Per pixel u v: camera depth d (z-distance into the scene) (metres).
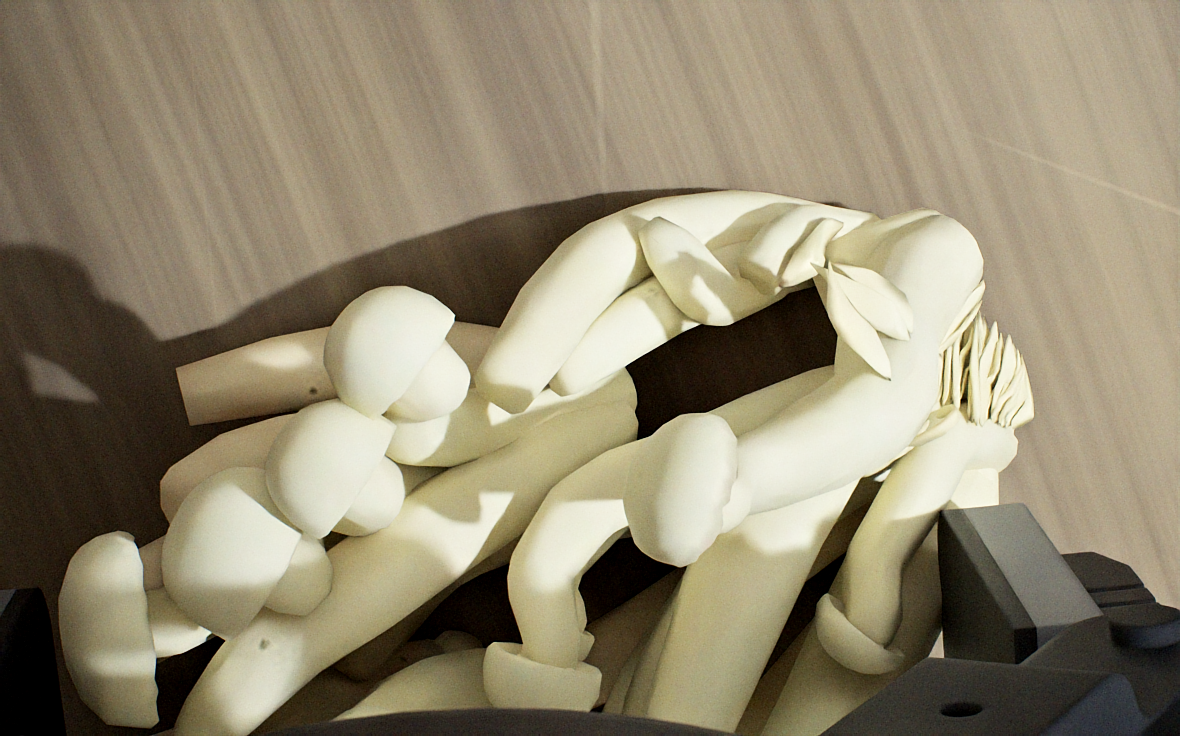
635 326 0.229
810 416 0.214
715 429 0.199
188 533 0.203
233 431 0.225
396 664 0.236
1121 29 0.245
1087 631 0.191
